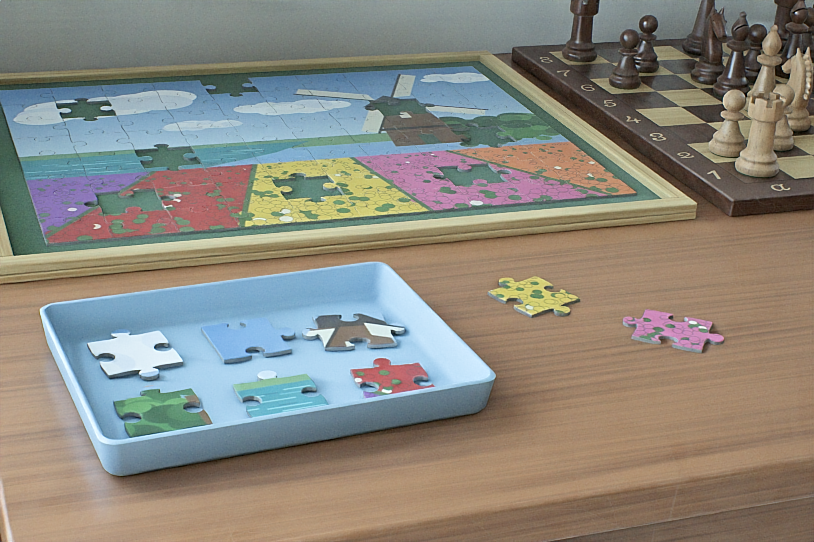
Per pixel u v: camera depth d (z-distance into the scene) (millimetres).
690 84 1234
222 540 628
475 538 663
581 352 805
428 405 718
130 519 638
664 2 1388
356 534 640
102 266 863
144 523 636
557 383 772
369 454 697
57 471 670
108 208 941
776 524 797
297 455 693
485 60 1279
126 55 1233
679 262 926
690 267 919
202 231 912
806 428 742
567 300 860
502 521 664
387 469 686
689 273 911
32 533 625
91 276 861
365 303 840
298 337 797
